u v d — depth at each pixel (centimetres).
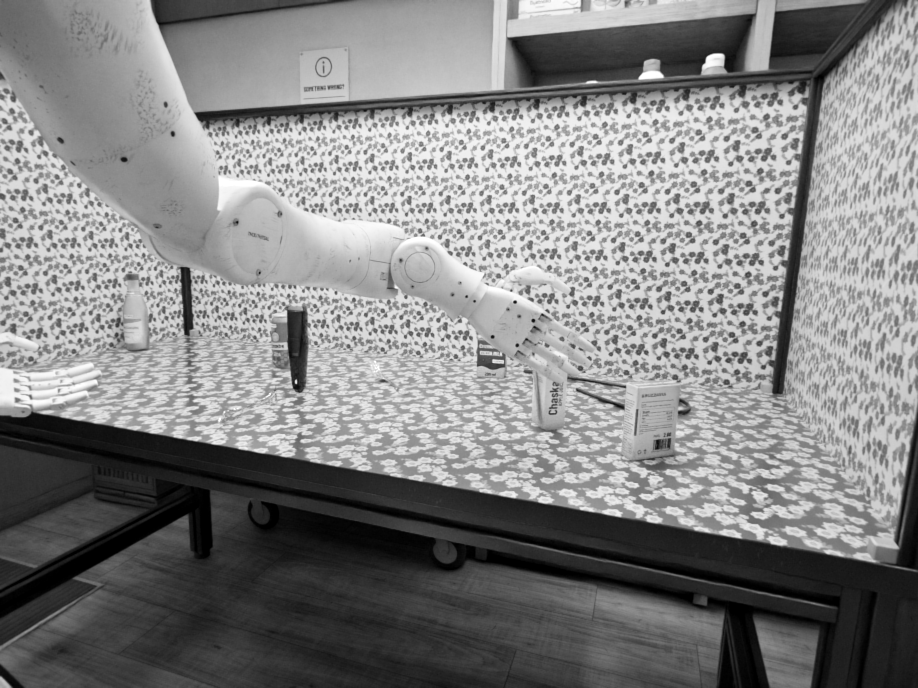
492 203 134.2
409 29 203.9
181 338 166.5
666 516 63.0
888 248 68.6
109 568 173.3
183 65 237.1
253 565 176.6
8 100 121.3
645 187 122.0
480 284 76.9
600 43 159.7
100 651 138.7
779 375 117.3
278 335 128.5
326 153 147.4
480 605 159.5
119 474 224.1
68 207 135.3
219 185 46.2
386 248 72.9
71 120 34.0
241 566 175.9
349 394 110.1
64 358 136.3
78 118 33.9
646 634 149.1
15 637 142.4
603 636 148.0
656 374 127.3
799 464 79.2
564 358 90.1
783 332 115.4
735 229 117.2
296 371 108.7
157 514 160.8
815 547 57.2
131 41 33.2
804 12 135.8
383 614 154.8
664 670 136.6
